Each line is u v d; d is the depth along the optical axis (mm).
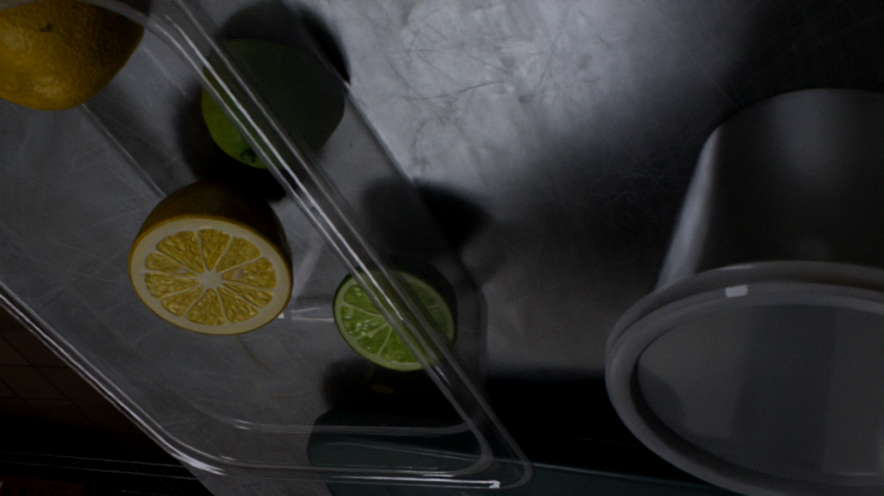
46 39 369
